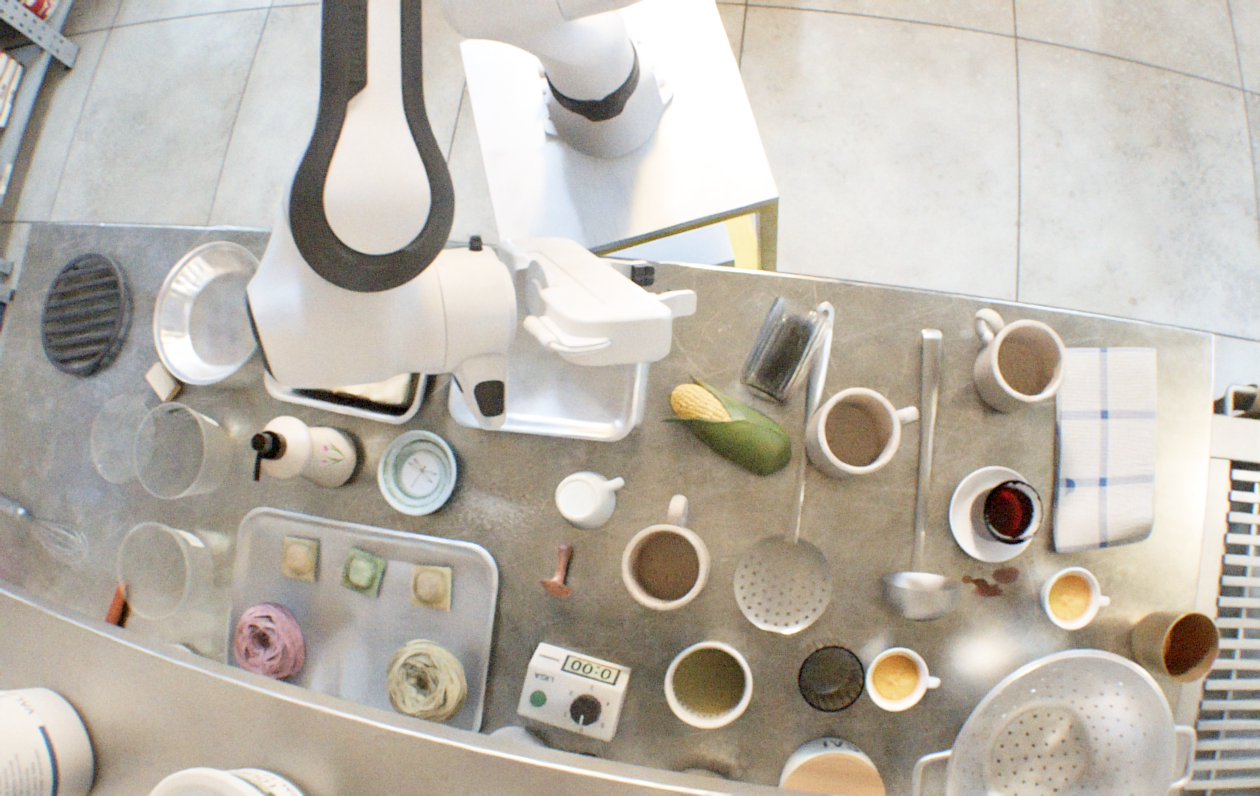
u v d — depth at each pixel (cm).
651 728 93.2
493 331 61.7
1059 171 181.3
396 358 60.1
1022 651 87.7
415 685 95.2
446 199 51.2
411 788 41.9
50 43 224.0
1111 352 89.6
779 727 91.0
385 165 48.2
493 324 61.5
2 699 40.8
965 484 90.2
